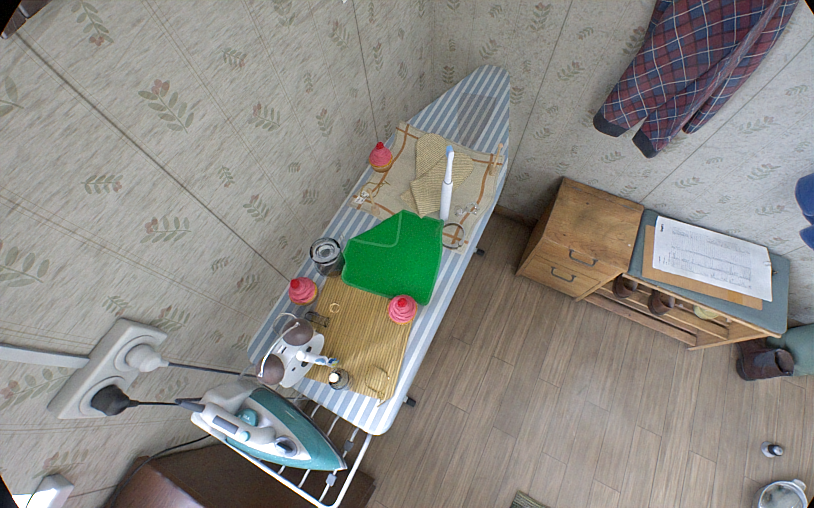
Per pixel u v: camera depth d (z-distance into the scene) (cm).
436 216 82.2
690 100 80.8
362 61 81.1
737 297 111.0
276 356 56.6
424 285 74.9
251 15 49.6
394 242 79.5
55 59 32.2
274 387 111.1
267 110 60.2
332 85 74.4
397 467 133.6
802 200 89.9
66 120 35.0
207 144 51.9
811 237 91.1
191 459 75.0
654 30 77.1
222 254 64.6
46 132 33.9
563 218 127.2
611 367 145.8
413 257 77.8
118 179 42.1
